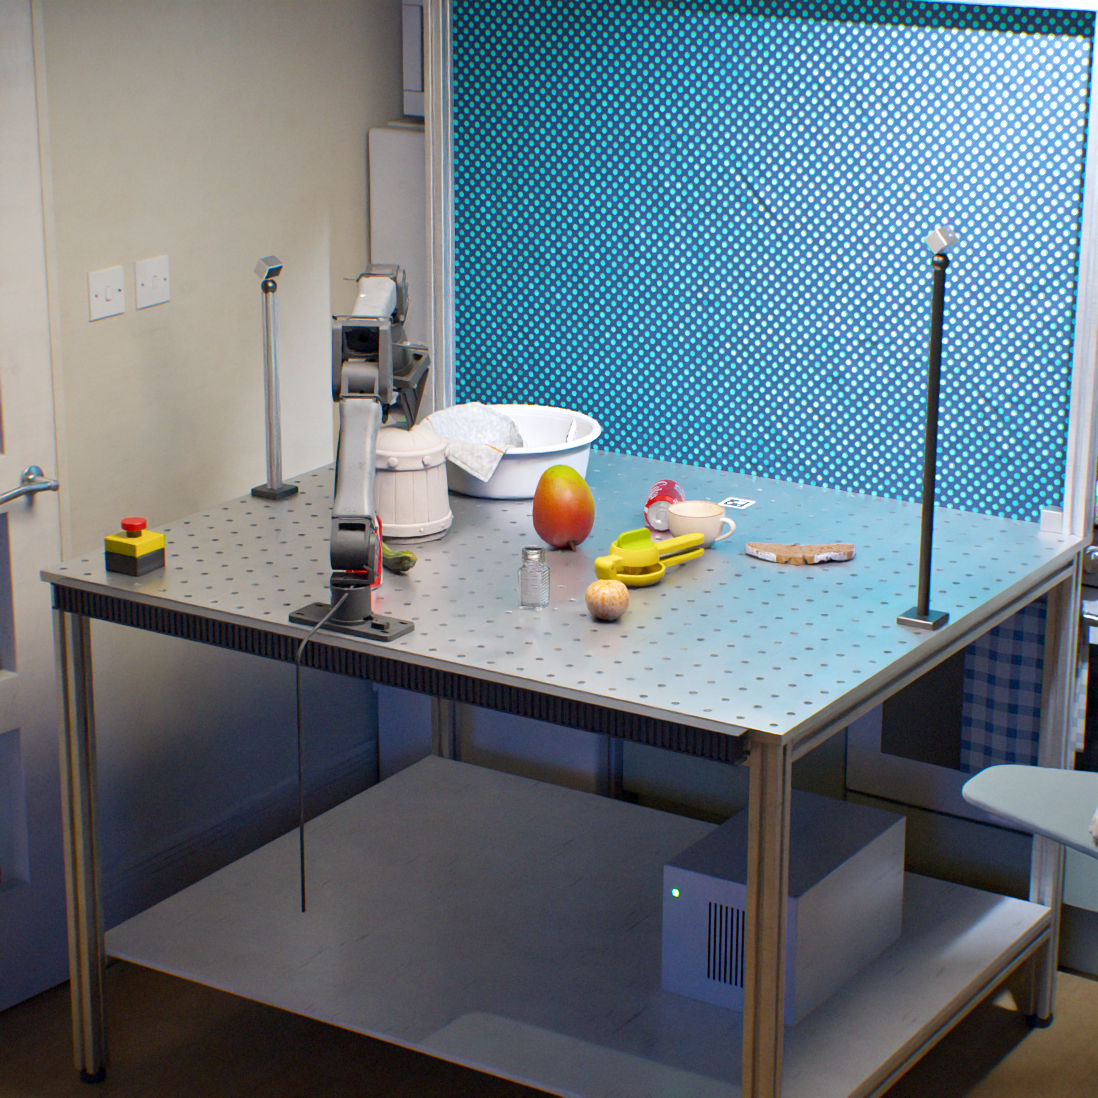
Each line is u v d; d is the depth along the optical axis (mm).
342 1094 4500
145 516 4939
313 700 5467
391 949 4490
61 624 4305
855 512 4613
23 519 4587
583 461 4729
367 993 4336
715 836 4393
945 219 4508
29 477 4569
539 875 4778
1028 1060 4630
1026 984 4732
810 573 4283
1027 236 4437
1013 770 3623
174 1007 4800
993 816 3563
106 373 4786
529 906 4654
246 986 4359
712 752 3639
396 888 4723
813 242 4651
